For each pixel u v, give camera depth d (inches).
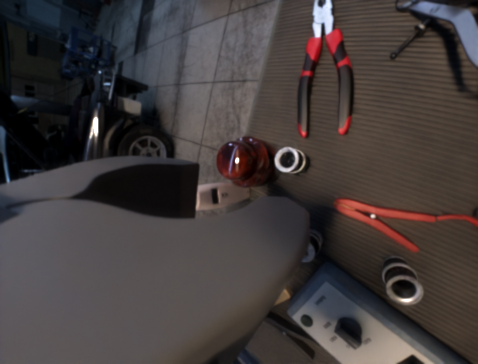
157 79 82.56
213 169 61.09
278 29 9.16
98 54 133.02
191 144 68.20
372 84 6.74
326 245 8.80
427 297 6.01
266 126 10.46
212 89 57.69
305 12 8.04
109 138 54.50
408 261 6.48
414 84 5.75
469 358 5.04
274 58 9.58
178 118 72.71
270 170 8.97
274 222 2.09
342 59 6.87
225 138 55.93
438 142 5.51
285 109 9.55
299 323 8.46
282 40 9.11
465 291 5.13
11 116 51.94
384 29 6.03
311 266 9.42
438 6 4.43
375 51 6.43
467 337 5.07
